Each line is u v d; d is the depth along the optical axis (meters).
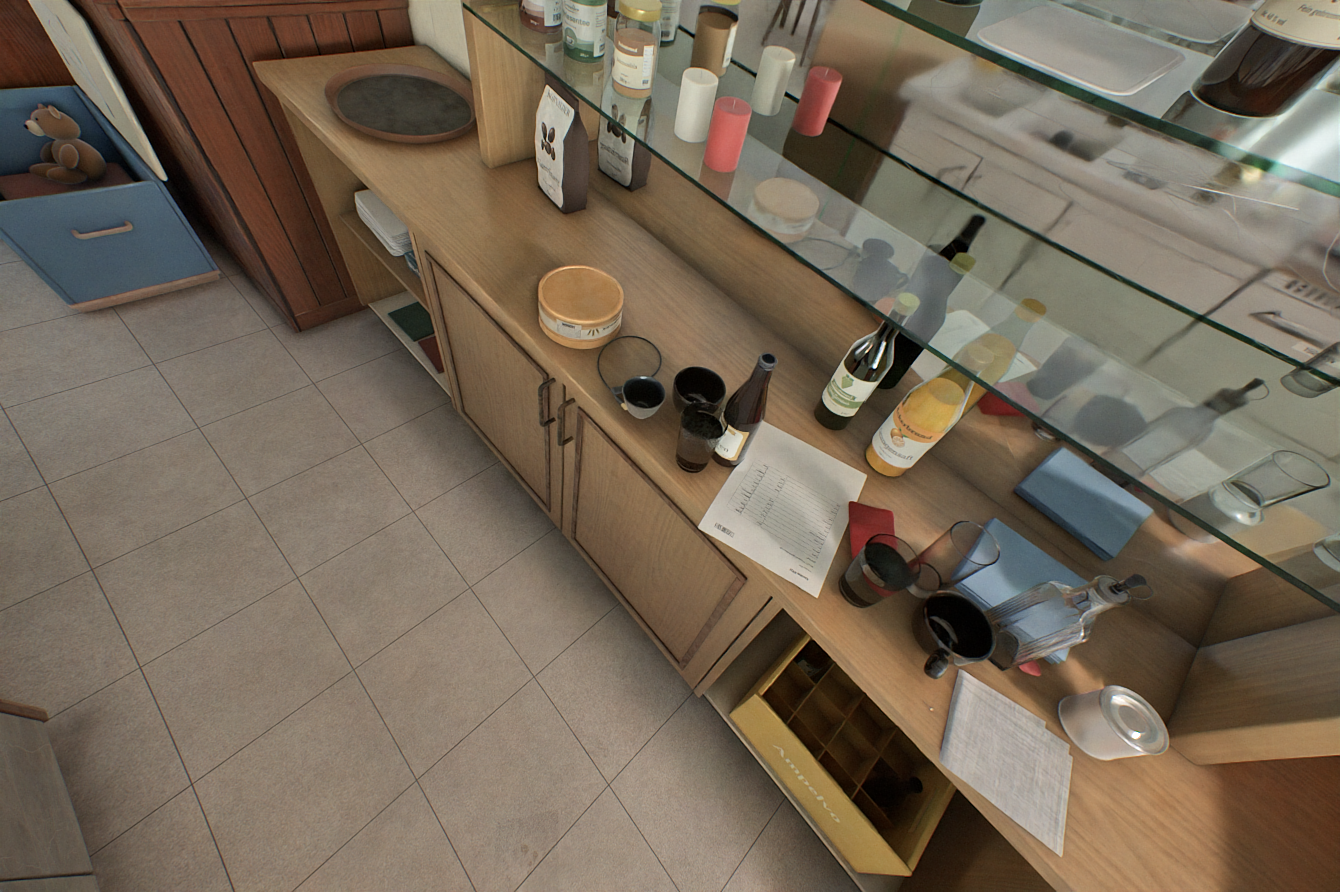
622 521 1.300
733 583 1.025
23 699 1.429
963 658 0.794
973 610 0.852
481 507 1.857
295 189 1.854
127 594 1.576
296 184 1.847
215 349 2.072
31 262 1.895
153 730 1.417
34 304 2.072
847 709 1.501
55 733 1.398
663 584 1.301
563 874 1.357
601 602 1.731
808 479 1.019
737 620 1.102
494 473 1.940
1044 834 0.748
